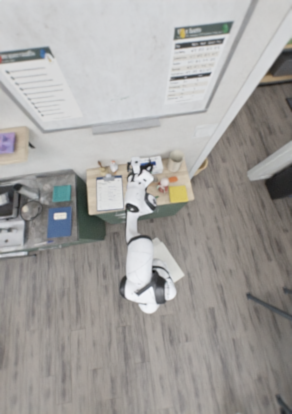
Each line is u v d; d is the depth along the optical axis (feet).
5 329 5.811
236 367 5.427
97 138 3.086
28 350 5.632
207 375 5.379
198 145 3.842
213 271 6.244
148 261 1.795
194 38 1.712
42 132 2.661
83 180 4.791
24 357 5.579
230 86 2.398
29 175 3.973
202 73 2.096
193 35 1.686
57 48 1.627
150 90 2.224
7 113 2.298
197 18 1.559
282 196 6.391
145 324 5.802
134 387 5.319
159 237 6.620
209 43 1.777
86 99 2.216
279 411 5.110
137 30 1.581
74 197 4.011
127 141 3.306
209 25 1.624
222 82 2.315
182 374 5.395
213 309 5.897
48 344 5.672
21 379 5.415
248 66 2.141
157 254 4.089
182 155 3.760
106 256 6.445
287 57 7.625
